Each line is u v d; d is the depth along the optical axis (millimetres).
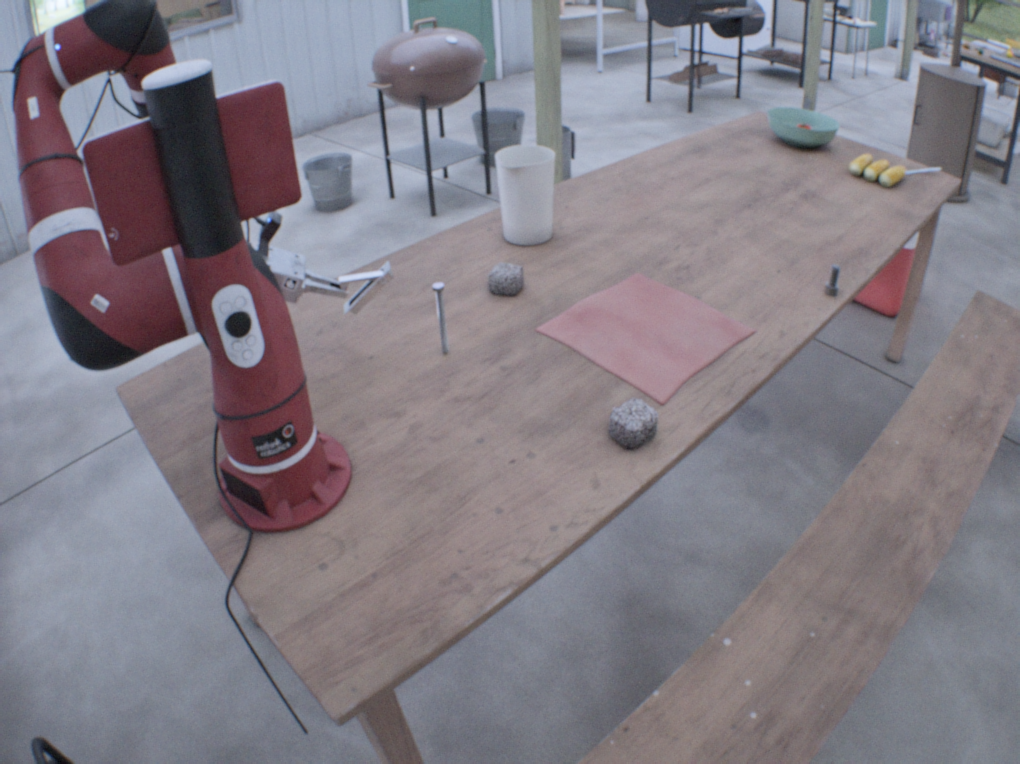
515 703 1457
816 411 2202
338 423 1110
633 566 1759
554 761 1333
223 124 726
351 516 949
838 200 1774
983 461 1343
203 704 1431
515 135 3983
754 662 1034
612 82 5757
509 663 1545
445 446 1059
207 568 1778
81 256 755
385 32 5004
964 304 2714
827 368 2387
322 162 3733
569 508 948
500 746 1369
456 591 843
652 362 1204
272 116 756
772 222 1653
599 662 1534
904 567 1147
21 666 1447
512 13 5755
